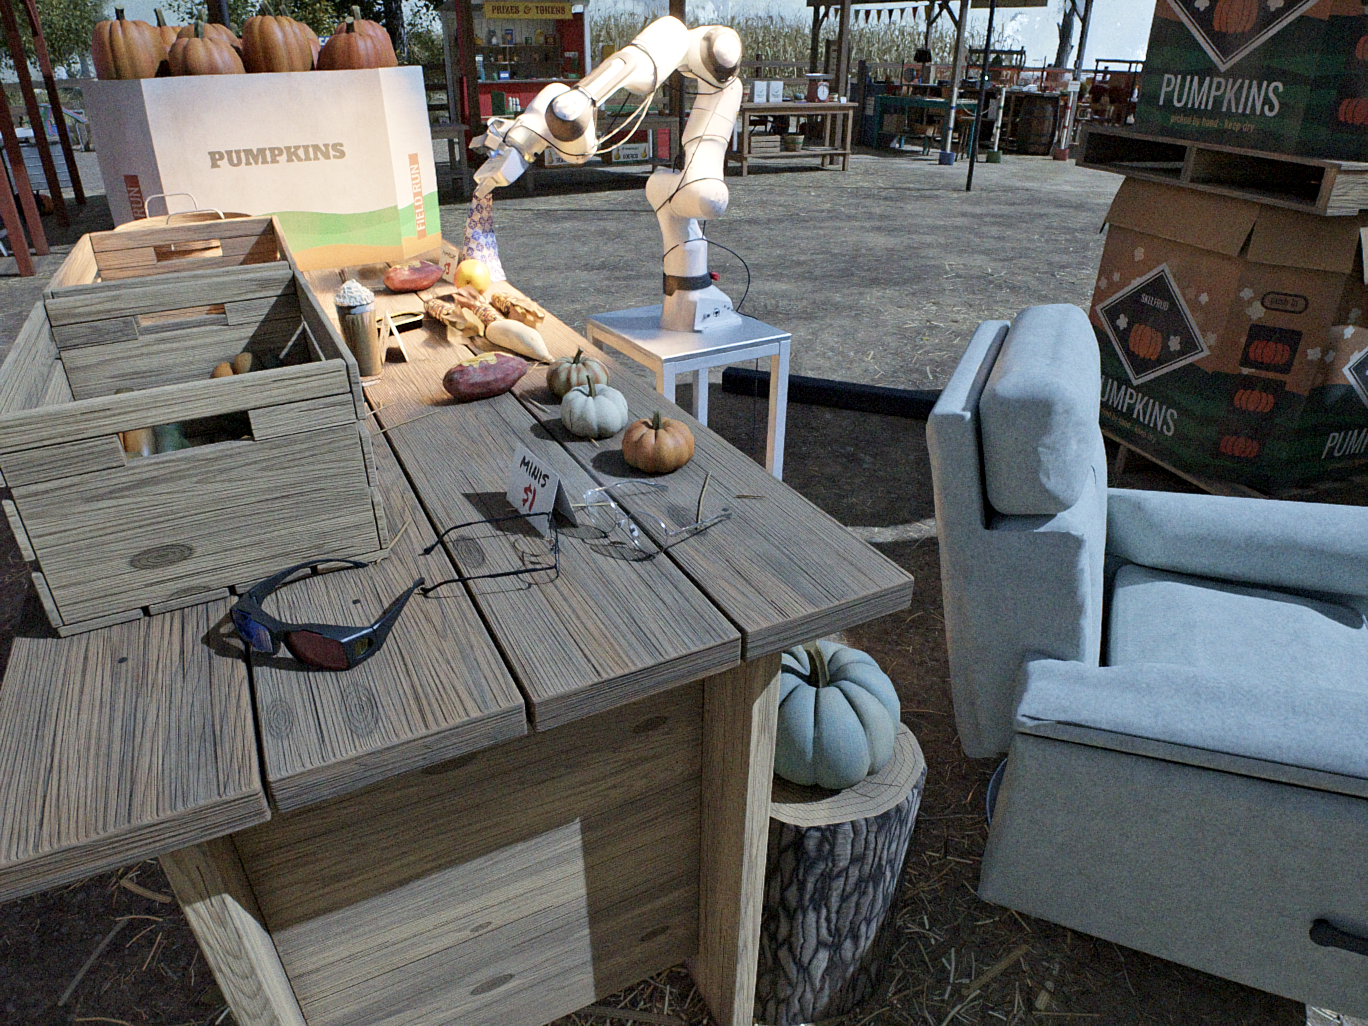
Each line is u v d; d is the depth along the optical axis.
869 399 3.644
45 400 0.925
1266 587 1.662
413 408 1.291
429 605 0.838
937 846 1.681
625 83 1.877
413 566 0.900
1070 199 9.245
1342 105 2.236
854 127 13.980
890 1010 1.385
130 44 1.816
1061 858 1.322
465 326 1.635
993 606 1.277
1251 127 2.438
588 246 6.696
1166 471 3.195
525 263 6.170
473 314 1.616
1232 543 1.585
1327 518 1.544
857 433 3.484
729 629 0.807
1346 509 1.561
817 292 5.474
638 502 1.029
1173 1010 1.371
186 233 1.474
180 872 0.730
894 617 2.366
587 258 6.315
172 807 0.609
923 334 4.695
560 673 0.749
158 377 1.112
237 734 0.677
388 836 0.964
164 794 0.619
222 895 0.761
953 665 1.388
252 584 0.852
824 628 0.855
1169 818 1.192
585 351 1.531
